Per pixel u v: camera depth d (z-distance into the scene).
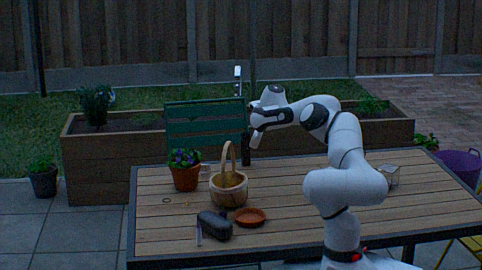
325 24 6.652
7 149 4.759
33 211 3.725
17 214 3.680
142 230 2.077
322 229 2.082
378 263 1.965
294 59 6.715
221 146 3.801
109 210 3.766
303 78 6.743
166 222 2.136
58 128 5.230
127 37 6.358
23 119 5.455
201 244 1.976
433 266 3.106
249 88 6.380
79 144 3.663
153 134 3.710
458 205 2.230
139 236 2.036
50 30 6.203
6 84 6.333
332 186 1.721
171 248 1.963
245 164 2.615
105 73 6.464
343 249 1.782
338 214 1.745
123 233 3.486
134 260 1.887
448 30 6.842
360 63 6.834
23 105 5.920
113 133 3.684
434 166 2.596
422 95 6.196
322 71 6.809
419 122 5.371
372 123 3.894
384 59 6.858
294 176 2.516
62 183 4.142
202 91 6.333
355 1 6.554
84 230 3.508
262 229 2.089
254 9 4.660
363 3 6.594
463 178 3.708
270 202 2.287
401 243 2.036
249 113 4.197
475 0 6.759
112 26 6.293
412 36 6.808
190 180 2.357
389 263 1.962
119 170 3.760
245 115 3.086
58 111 5.727
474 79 6.846
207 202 2.288
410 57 6.894
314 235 2.043
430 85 6.568
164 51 6.504
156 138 3.722
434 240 2.059
